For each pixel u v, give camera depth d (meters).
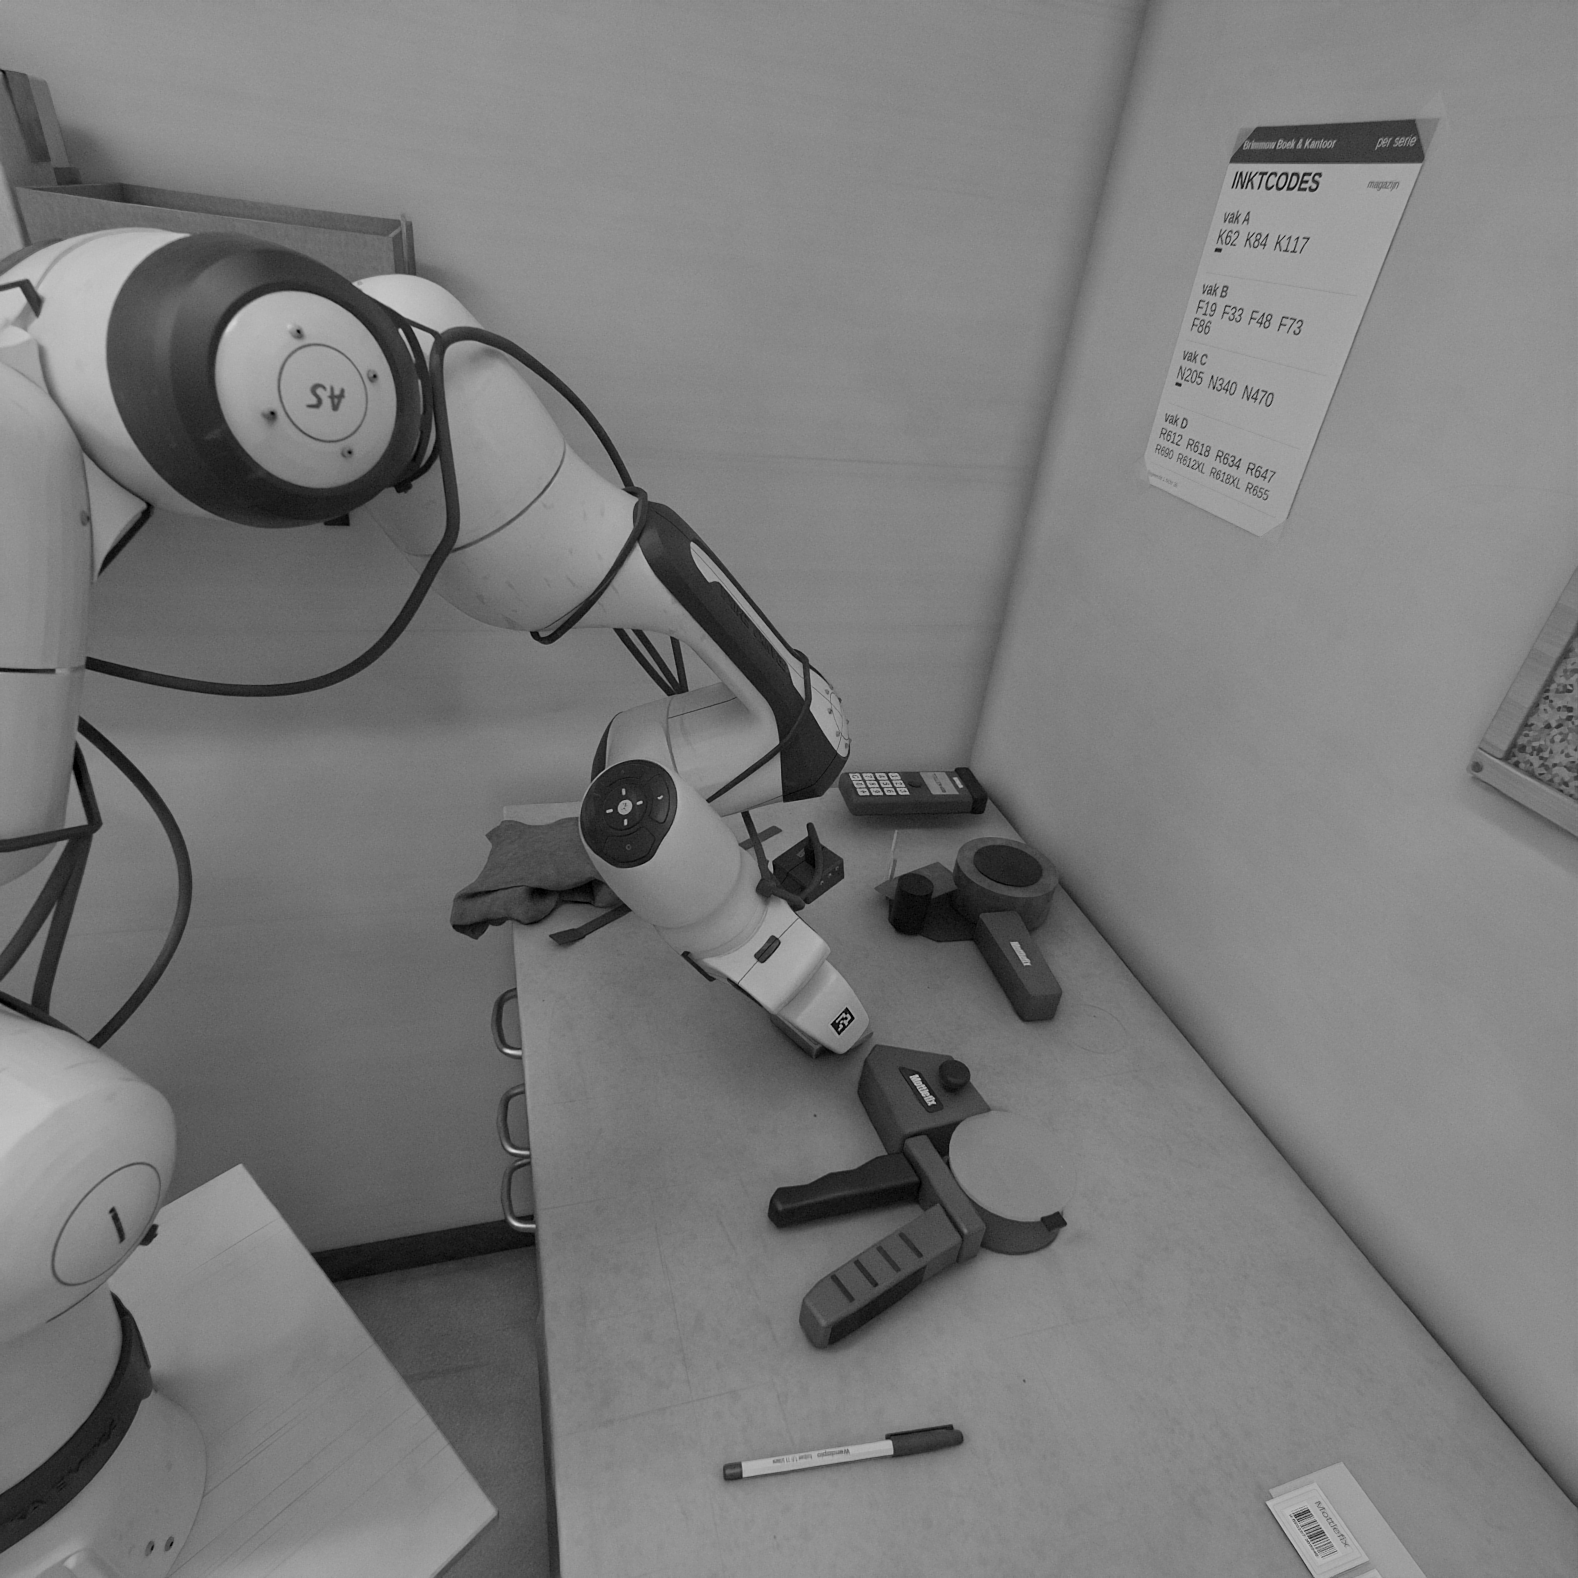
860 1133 0.822
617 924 1.015
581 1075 0.841
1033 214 1.034
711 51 0.886
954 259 1.036
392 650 1.085
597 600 0.557
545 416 0.523
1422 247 0.703
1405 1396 0.685
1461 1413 0.680
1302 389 0.805
